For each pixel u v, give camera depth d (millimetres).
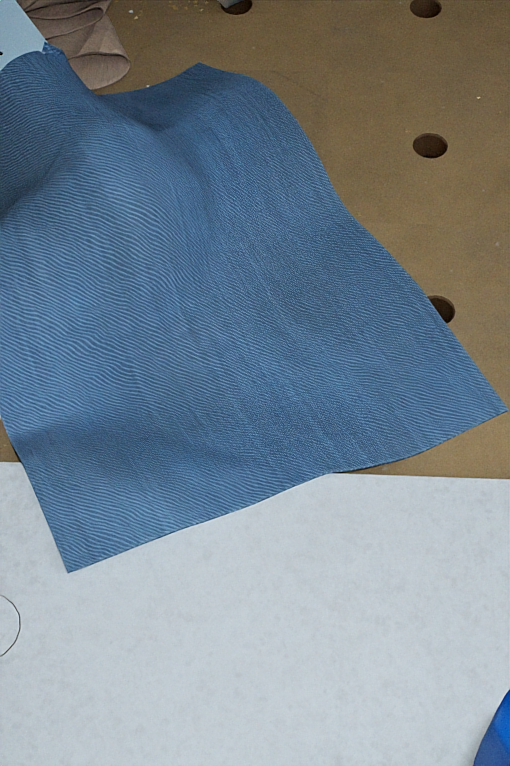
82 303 673
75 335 677
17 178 736
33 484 636
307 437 660
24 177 728
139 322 683
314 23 854
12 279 674
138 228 669
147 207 669
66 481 637
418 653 587
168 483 636
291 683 581
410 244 746
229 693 579
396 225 754
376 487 636
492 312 717
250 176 737
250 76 827
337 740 566
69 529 620
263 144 751
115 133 683
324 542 620
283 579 610
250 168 739
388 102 811
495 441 670
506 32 845
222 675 584
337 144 792
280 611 600
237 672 584
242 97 772
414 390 687
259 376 692
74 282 671
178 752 564
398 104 810
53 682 584
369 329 710
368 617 598
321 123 802
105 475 640
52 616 602
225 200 722
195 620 599
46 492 633
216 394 685
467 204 762
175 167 689
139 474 640
